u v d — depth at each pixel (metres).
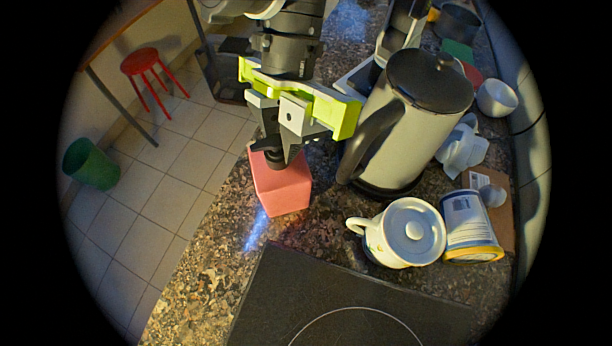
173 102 1.653
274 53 0.192
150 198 1.289
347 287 0.284
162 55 1.634
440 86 0.240
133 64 1.211
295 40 0.179
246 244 0.369
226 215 0.392
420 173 0.374
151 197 1.292
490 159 0.456
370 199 0.410
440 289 0.337
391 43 0.402
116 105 1.062
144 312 0.996
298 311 0.270
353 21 0.696
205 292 0.332
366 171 0.372
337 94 0.186
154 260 1.124
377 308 0.272
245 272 0.349
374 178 0.372
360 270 0.353
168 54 1.686
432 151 0.300
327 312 0.270
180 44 1.762
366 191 0.396
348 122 0.180
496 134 0.491
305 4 0.168
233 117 1.586
